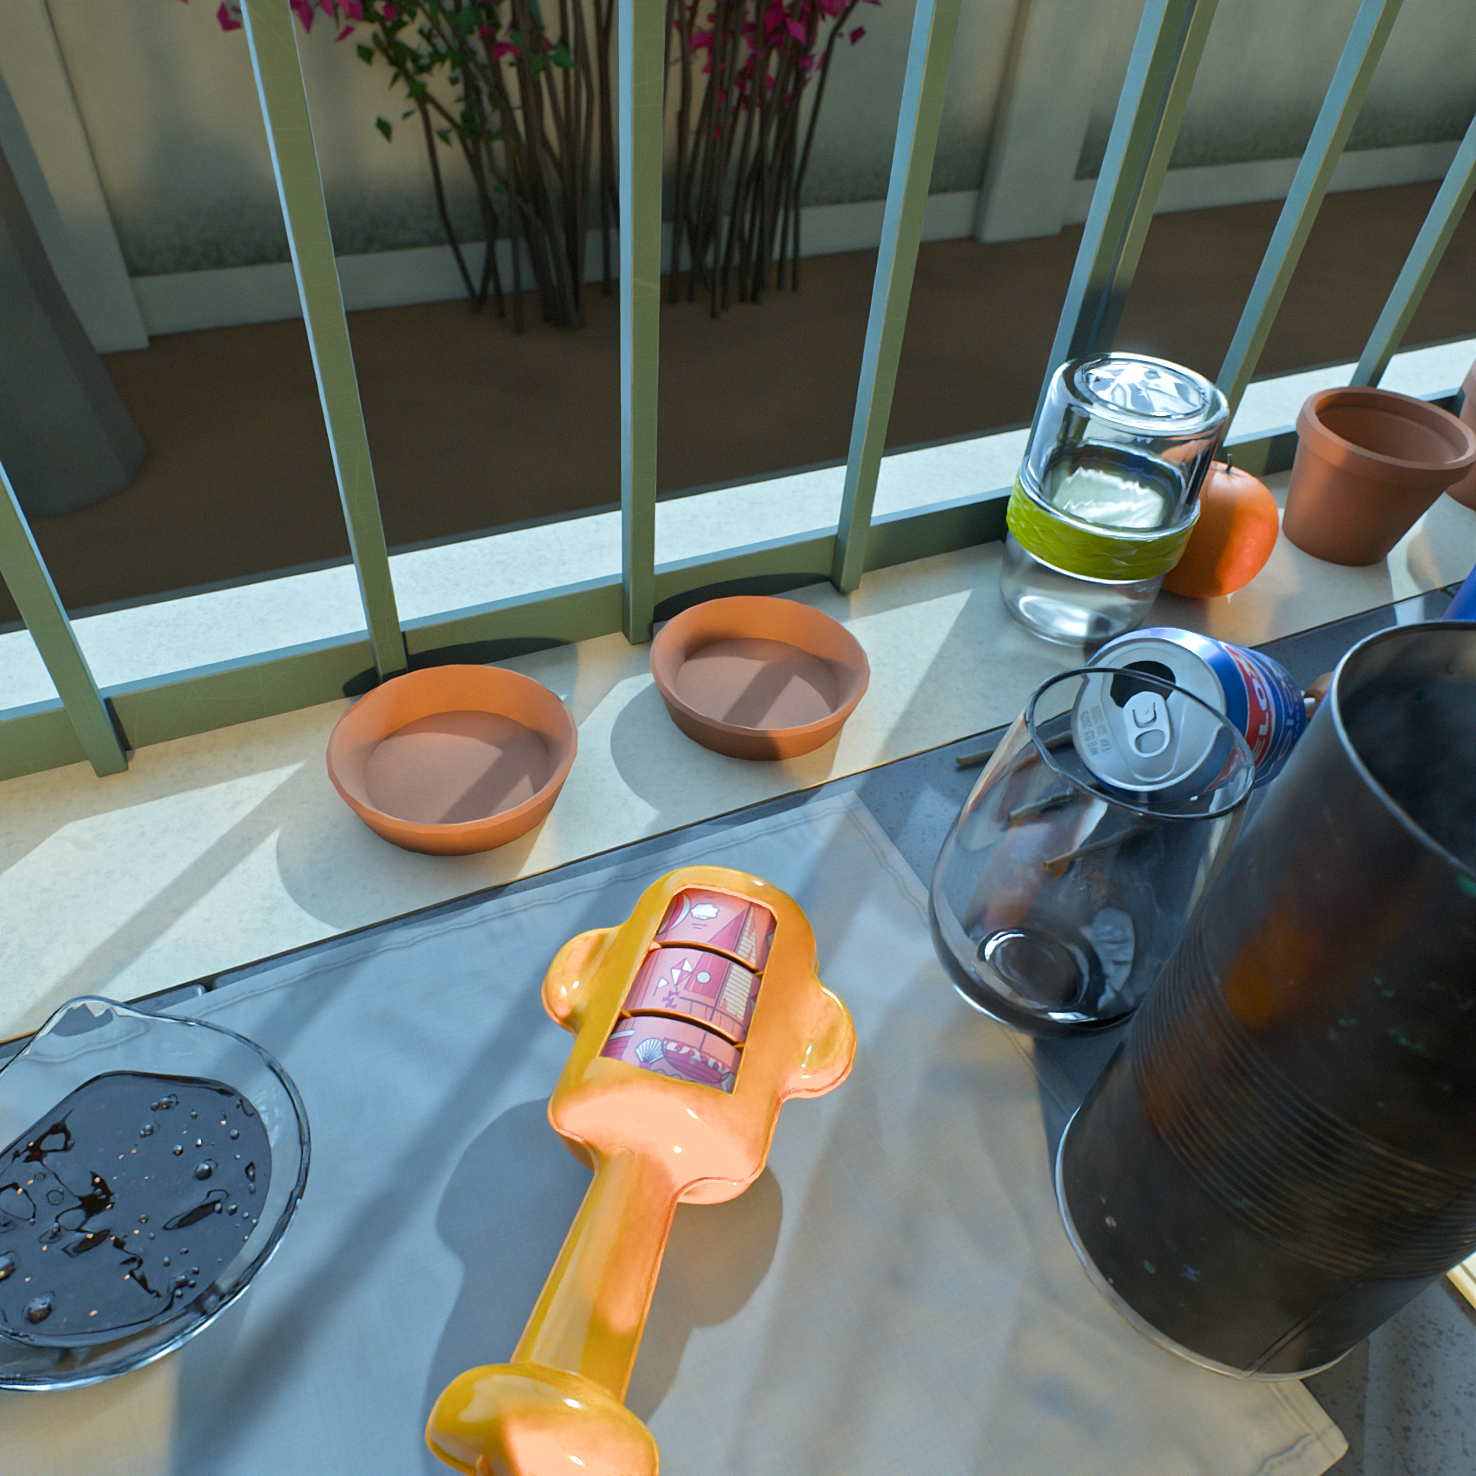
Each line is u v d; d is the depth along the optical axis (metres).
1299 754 0.251
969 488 0.681
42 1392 0.299
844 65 3.342
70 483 2.372
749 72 3.136
